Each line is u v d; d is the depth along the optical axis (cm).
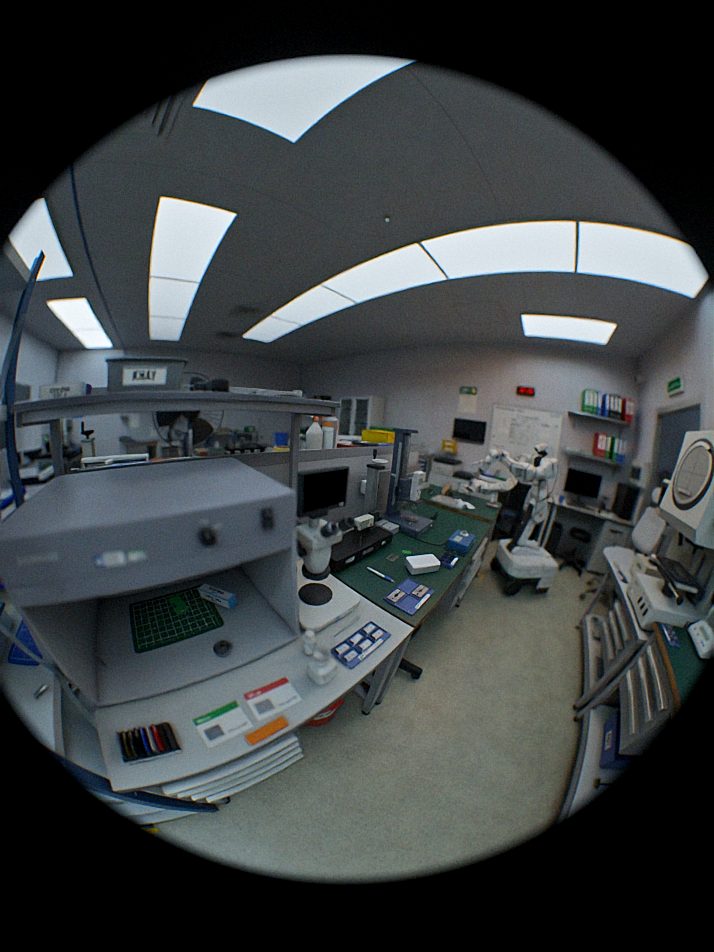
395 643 55.9
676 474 36.3
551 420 240.4
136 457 68.9
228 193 64.5
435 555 106.4
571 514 223.8
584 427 204.8
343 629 60.7
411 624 63.6
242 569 80.8
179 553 30.4
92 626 28.7
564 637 98.9
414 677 98.4
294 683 40.8
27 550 9.9
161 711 21.6
